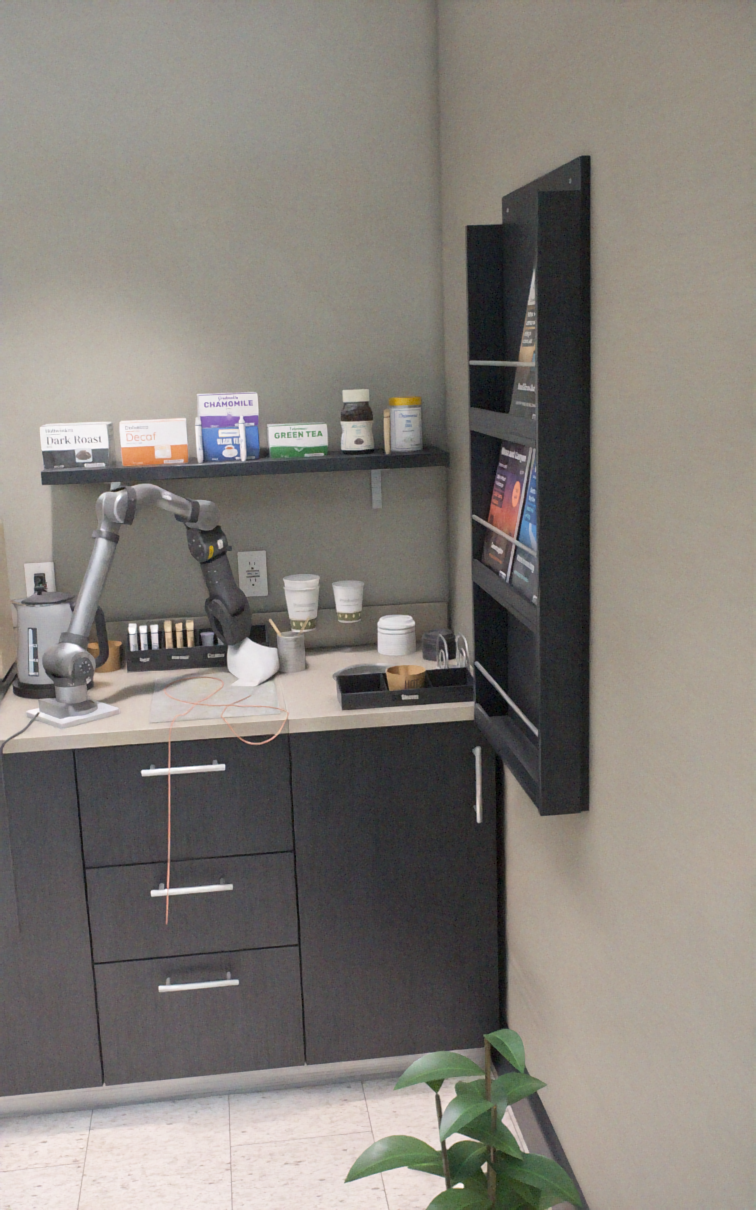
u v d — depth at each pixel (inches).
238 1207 95.81
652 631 66.28
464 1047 108.81
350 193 115.41
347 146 114.52
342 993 106.26
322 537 121.75
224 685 110.35
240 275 115.69
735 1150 59.27
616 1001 76.83
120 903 102.08
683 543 61.09
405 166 115.53
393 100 114.19
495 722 96.94
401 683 102.36
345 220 115.85
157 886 102.17
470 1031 108.56
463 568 116.50
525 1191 70.88
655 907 68.54
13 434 116.08
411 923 105.72
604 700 75.47
